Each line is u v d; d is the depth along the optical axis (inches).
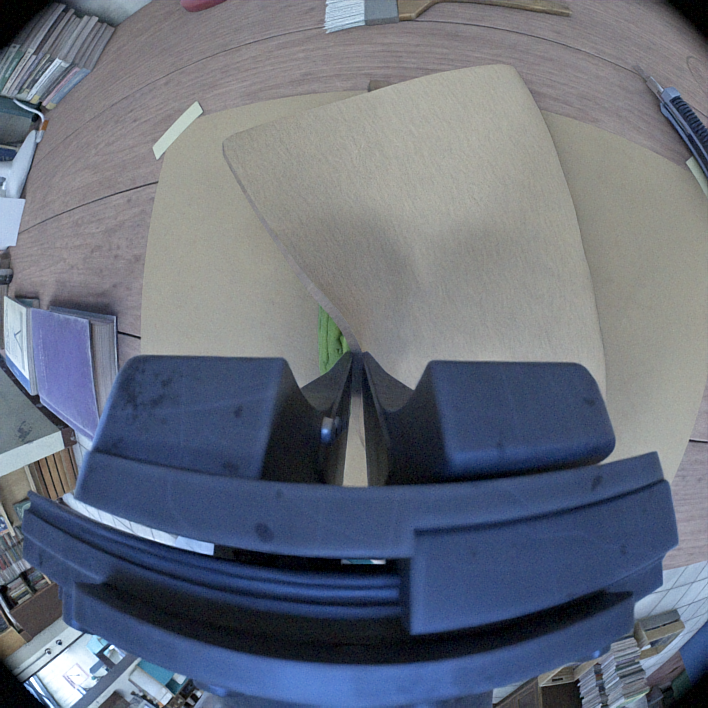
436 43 6.10
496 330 6.03
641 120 4.86
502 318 5.93
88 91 10.01
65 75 8.66
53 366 10.69
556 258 5.27
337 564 3.19
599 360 5.77
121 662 65.60
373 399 3.11
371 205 5.29
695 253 5.15
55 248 11.74
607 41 4.24
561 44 5.02
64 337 9.88
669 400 6.08
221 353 9.24
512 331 5.96
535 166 4.84
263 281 8.52
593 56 4.72
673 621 28.68
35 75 6.46
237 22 7.25
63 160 11.06
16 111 11.07
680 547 6.17
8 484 43.53
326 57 6.96
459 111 4.70
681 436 6.01
